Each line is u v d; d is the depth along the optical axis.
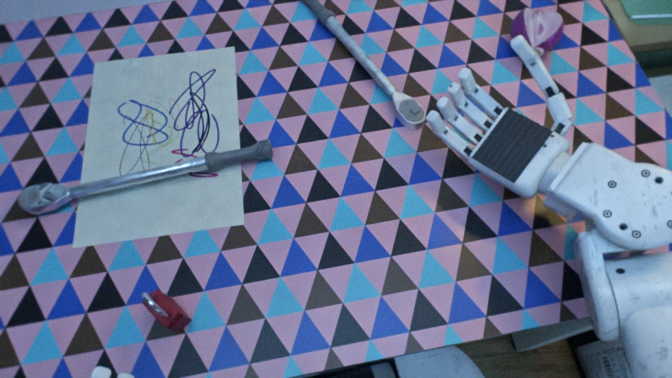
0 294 0.527
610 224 0.424
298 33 0.701
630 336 0.415
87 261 0.544
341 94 0.649
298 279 0.532
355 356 0.494
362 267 0.537
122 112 0.638
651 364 0.394
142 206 0.574
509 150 0.514
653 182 0.419
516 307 0.515
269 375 0.486
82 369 0.491
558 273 0.532
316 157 0.604
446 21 0.709
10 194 0.584
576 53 0.678
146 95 0.651
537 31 0.640
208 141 0.616
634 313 0.417
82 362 0.494
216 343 0.501
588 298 0.463
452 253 0.544
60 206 0.576
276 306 0.518
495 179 0.542
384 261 0.540
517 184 0.507
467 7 0.722
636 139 0.611
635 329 0.412
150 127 0.627
